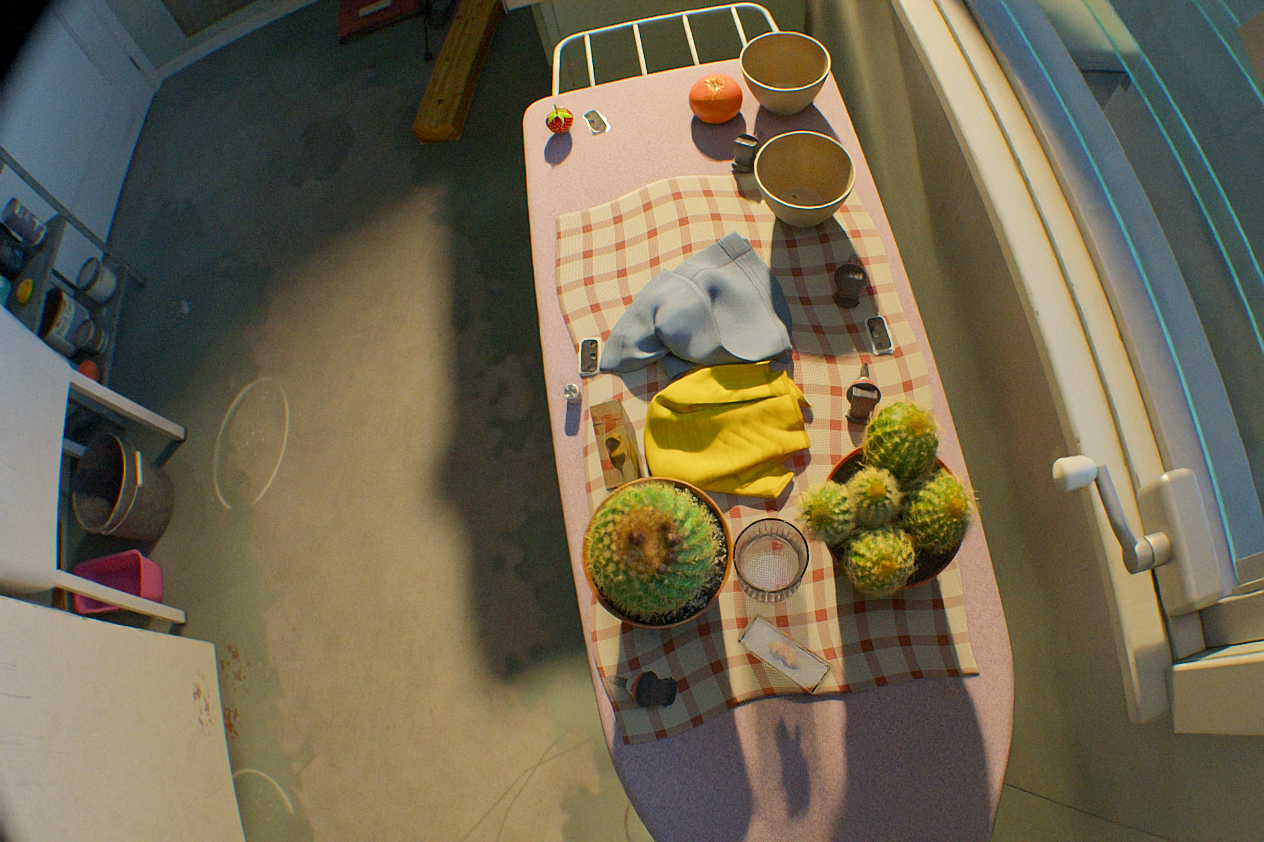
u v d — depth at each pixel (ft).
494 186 6.066
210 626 5.070
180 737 4.127
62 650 3.075
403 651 5.038
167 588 5.153
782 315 2.481
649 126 2.733
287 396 5.594
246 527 5.295
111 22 5.452
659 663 2.209
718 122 2.680
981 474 2.683
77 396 4.807
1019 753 2.661
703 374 2.370
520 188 6.048
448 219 5.990
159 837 3.467
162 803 3.648
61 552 5.135
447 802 4.744
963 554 2.283
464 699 4.948
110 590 4.109
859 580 1.873
